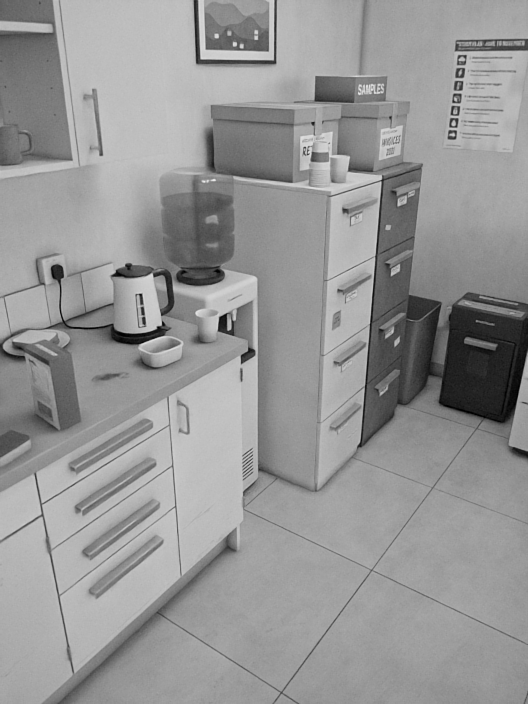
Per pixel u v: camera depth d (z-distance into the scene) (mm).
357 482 2794
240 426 2146
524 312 3075
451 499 2686
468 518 2574
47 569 1556
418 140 3326
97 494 1621
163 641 2021
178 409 1834
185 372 1784
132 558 1810
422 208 3445
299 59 2894
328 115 2352
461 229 3359
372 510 2619
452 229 3388
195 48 2333
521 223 3168
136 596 1894
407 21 3148
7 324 1954
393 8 3165
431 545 2429
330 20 3023
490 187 3195
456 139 3208
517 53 2912
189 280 2269
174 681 1890
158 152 1876
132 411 1625
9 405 1609
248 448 2644
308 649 1995
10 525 1424
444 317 3596
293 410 2629
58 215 2019
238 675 1909
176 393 1807
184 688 1869
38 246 1986
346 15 3129
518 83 2953
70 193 2036
